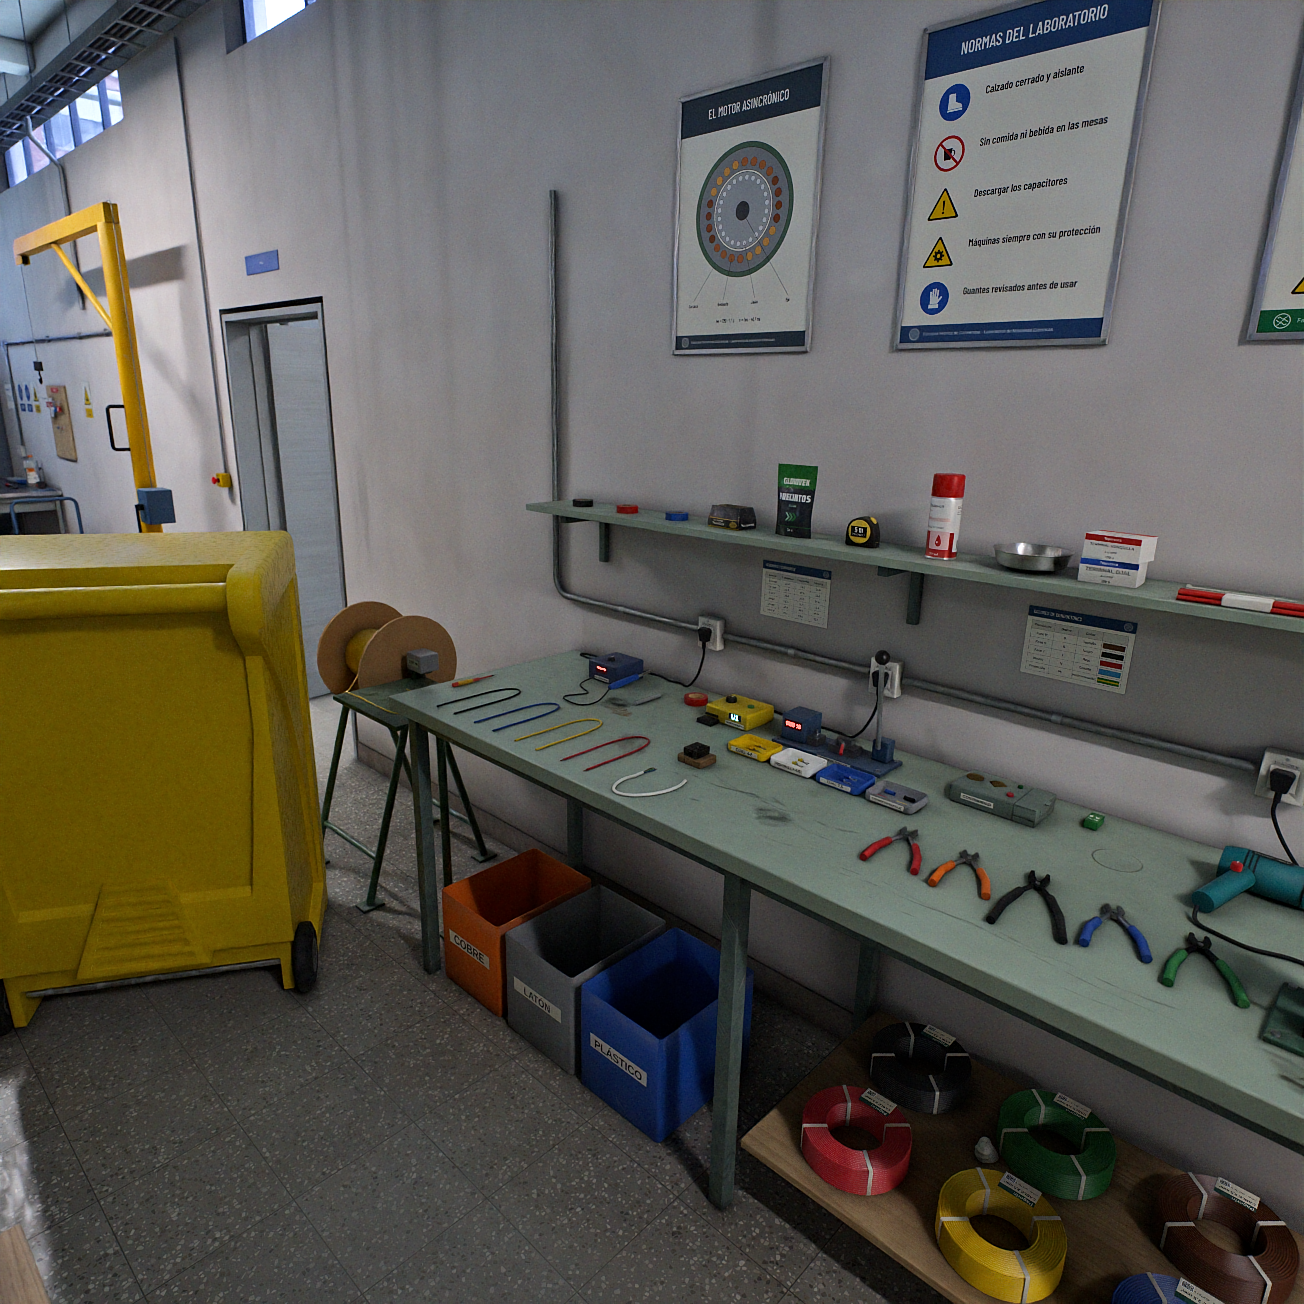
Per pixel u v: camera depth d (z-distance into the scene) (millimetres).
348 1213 1880
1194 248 1524
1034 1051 2030
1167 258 1555
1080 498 1731
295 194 3605
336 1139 2065
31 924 2264
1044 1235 1601
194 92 4062
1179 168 1517
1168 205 1539
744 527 2178
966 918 1428
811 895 1501
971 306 1800
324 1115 2133
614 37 2312
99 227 4287
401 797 3822
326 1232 1836
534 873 2842
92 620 2108
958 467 1890
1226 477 1556
